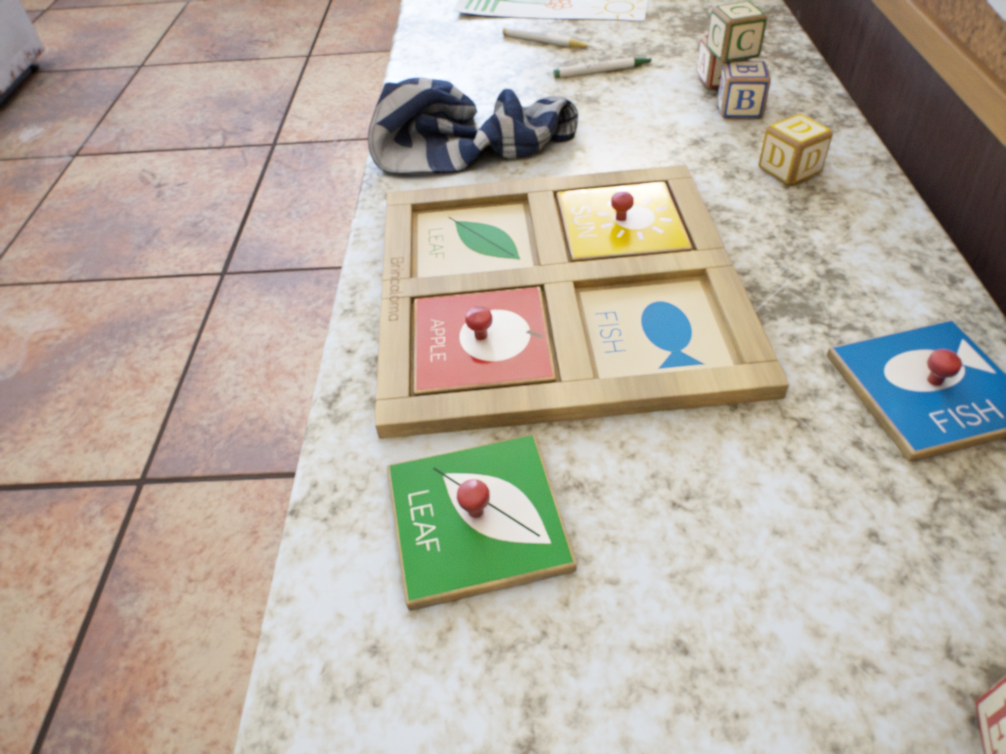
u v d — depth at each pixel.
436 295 0.451
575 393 0.388
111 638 0.845
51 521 0.960
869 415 0.383
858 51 0.677
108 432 1.059
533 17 0.756
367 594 0.329
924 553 0.328
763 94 0.578
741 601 0.318
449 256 0.485
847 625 0.308
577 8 0.766
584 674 0.300
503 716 0.291
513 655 0.307
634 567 0.331
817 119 0.589
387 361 0.412
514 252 0.484
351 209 1.412
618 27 0.730
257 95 1.763
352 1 2.143
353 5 2.121
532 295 0.443
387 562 0.340
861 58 0.671
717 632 0.309
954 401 0.377
